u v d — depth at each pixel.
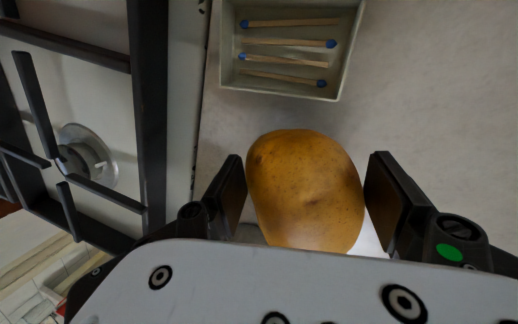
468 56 0.102
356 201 0.095
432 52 0.105
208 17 0.148
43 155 0.294
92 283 0.068
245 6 0.122
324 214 0.089
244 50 0.133
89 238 0.292
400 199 0.067
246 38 0.125
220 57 0.123
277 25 0.117
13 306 1.086
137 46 0.136
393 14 0.104
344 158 0.101
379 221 0.085
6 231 1.359
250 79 0.140
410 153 0.128
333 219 0.090
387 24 0.106
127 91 0.196
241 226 0.194
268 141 0.104
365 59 0.116
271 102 0.143
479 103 0.108
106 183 0.266
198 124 0.190
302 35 0.119
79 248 1.370
